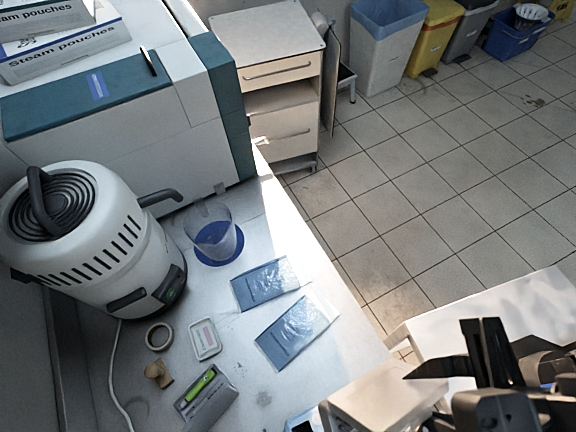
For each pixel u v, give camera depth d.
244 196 0.968
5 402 0.527
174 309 0.808
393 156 2.174
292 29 1.442
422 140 2.232
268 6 1.549
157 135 0.715
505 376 0.287
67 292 0.592
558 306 0.844
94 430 0.673
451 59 2.594
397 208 1.969
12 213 0.540
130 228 0.579
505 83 2.476
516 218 1.896
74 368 0.702
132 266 0.612
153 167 0.779
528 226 1.866
